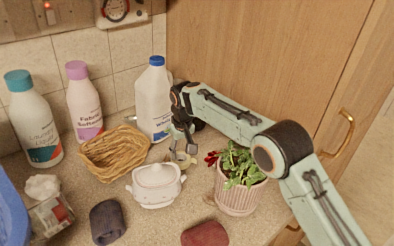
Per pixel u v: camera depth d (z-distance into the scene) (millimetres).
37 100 645
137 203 675
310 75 604
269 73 680
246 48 703
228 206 641
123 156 770
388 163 1096
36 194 645
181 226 636
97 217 580
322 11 536
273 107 711
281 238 985
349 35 517
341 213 348
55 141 719
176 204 681
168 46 939
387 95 987
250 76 728
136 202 677
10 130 740
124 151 799
